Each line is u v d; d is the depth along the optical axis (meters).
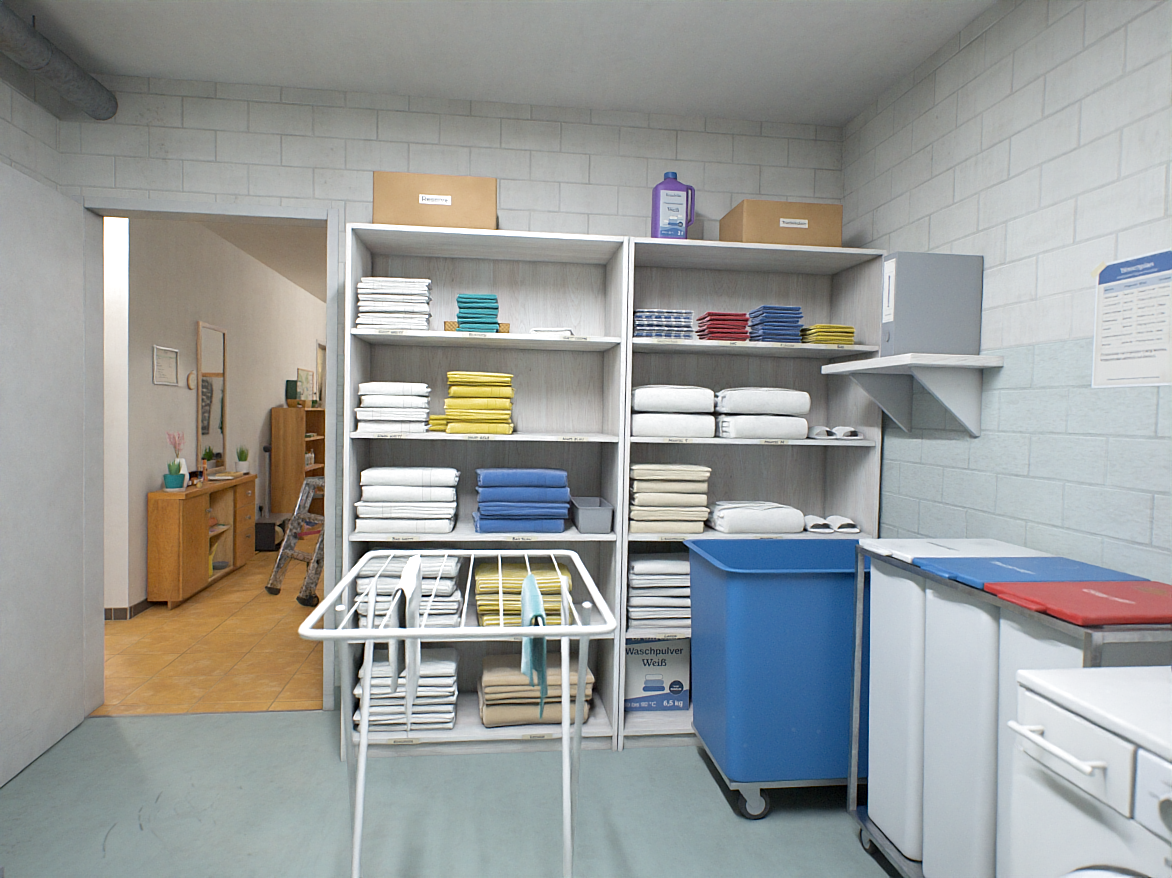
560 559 2.943
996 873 1.491
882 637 1.920
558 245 2.604
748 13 2.213
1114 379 1.694
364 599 2.501
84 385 2.729
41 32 2.414
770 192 3.031
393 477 2.515
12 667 2.293
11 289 2.259
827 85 2.682
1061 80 1.872
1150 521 1.599
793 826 2.134
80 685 2.699
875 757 1.954
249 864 1.905
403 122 2.843
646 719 2.683
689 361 2.979
